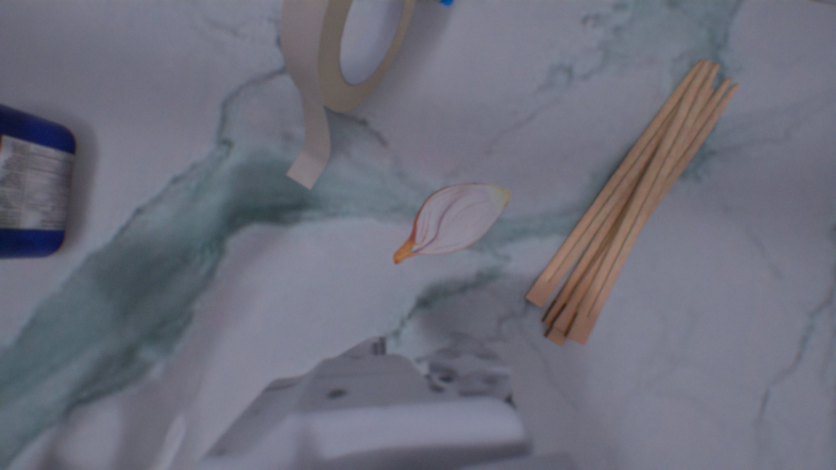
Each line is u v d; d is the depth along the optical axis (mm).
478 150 222
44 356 208
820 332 226
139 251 213
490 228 221
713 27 231
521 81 225
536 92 225
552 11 228
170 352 211
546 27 227
